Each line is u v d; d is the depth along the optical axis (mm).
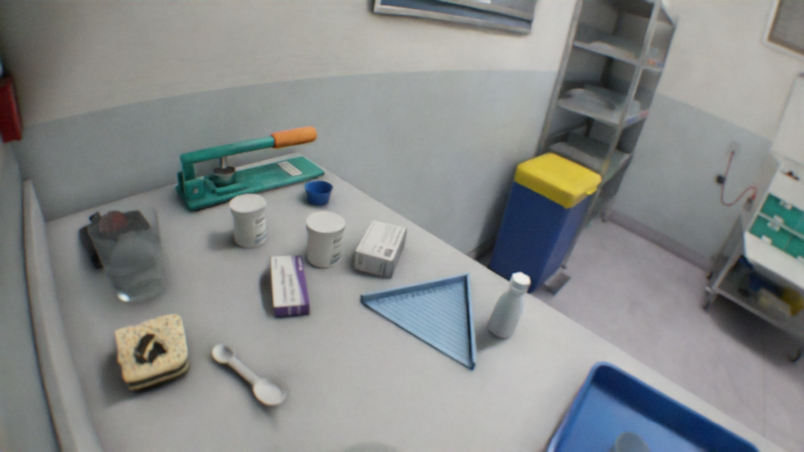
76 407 263
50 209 549
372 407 393
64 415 225
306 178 802
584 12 1860
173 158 707
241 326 458
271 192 751
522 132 1906
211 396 366
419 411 396
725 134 2129
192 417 340
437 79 1217
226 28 664
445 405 407
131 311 437
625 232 2785
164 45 592
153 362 339
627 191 2755
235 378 392
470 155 1606
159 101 634
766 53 1775
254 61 744
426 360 460
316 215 578
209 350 416
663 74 2311
